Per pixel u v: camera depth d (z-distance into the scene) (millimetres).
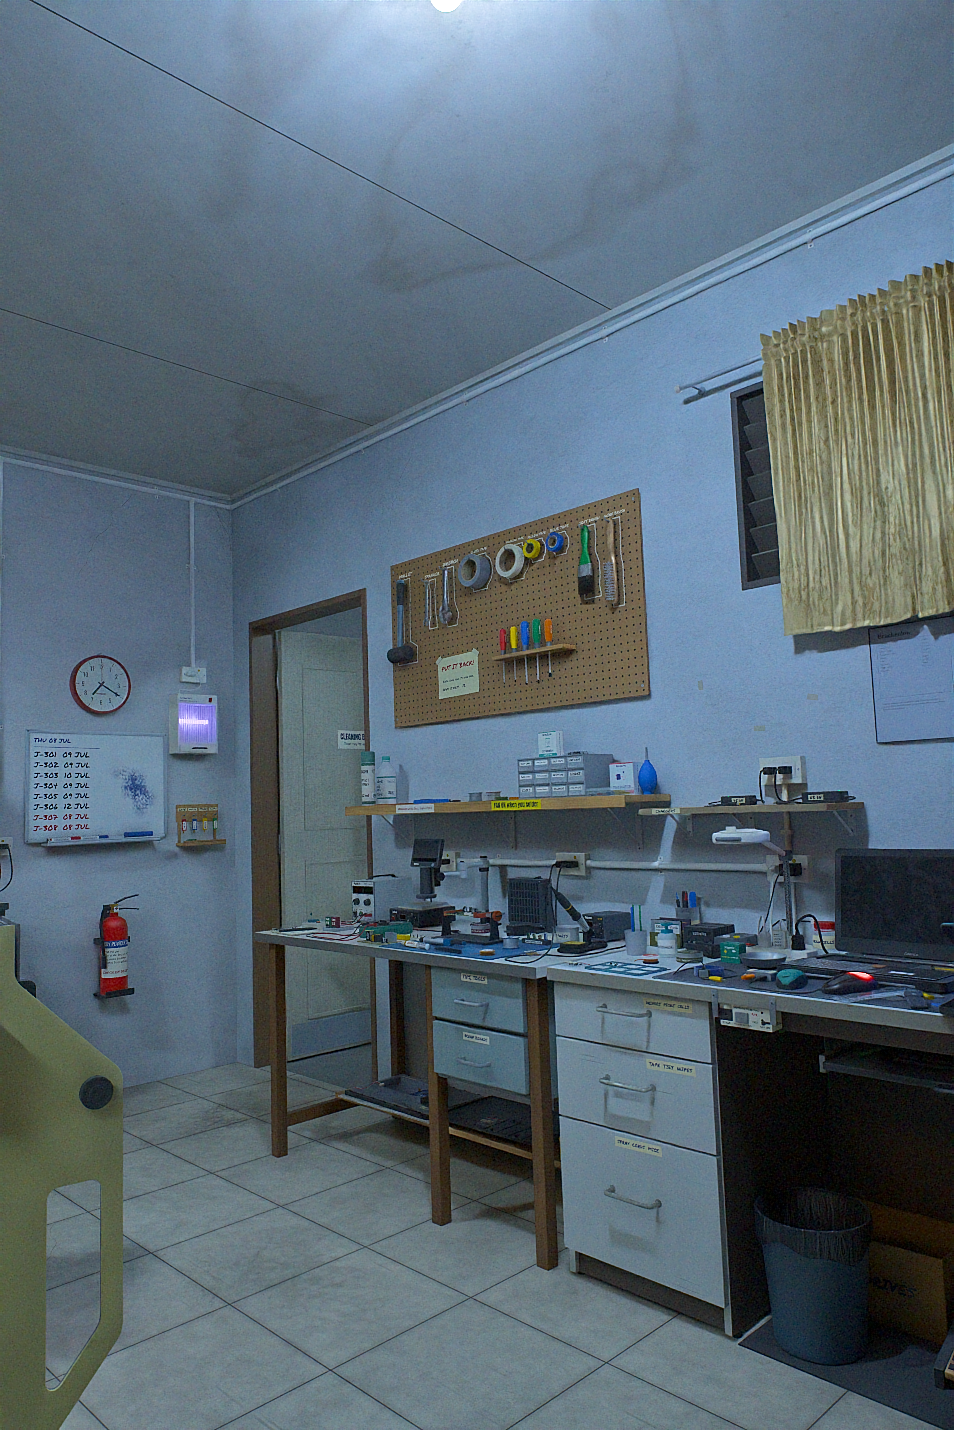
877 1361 1962
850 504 2476
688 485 2892
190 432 3981
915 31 2015
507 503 3430
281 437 4066
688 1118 2130
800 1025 1988
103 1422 1855
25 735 4008
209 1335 2154
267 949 4508
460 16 1938
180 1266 2491
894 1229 2277
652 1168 2191
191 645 4558
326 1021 4636
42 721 4070
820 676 2572
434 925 3369
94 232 2608
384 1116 3661
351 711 4900
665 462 2955
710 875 2784
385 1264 2464
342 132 2257
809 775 2582
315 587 4252
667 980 2180
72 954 4069
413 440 3815
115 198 2468
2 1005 1012
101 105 2146
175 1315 2246
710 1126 2090
